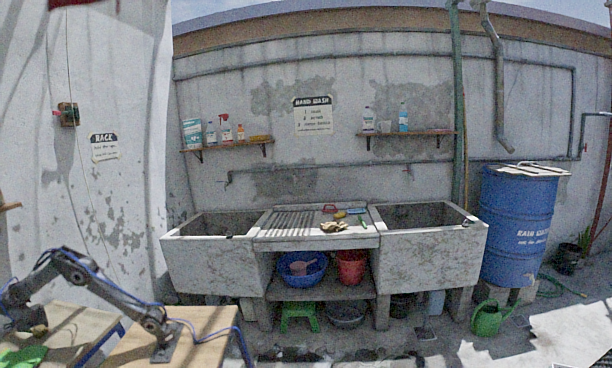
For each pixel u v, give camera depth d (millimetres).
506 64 1580
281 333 1671
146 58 1414
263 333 1679
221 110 1839
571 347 1096
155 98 1556
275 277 1833
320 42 1654
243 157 1938
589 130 1640
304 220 1761
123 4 1114
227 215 2025
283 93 1780
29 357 449
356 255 1790
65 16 760
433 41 1590
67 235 881
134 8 1214
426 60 1638
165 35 1588
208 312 854
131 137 1340
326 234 1491
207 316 832
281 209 1980
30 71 654
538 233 1333
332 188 1967
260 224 1682
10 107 594
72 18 801
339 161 1903
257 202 2040
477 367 1186
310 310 1648
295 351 1504
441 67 1643
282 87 1767
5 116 578
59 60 786
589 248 1838
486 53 1574
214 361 631
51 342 535
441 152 1828
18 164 650
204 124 1877
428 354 1361
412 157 1856
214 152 1940
